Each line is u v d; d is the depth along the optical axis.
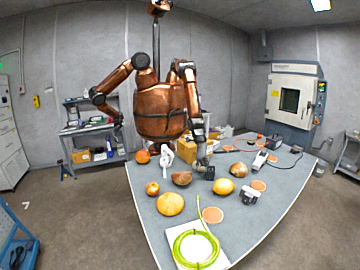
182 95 0.816
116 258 0.750
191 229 0.364
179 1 1.771
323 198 1.012
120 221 1.127
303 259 0.503
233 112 3.546
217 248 0.287
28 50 1.115
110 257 0.747
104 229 1.007
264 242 0.810
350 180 1.047
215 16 2.279
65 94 1.729
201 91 2.874
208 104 3.070
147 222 0.414
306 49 1.736
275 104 1.929
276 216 0.376
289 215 0.998
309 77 1.313
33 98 1.407
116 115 0.906
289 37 1.988
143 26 1.911
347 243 0.388
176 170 0.728
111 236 0.948
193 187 0.594
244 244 0.306
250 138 1.144
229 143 1.054
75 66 1.665
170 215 0.434
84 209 1.194
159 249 0.317
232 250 0.295
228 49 2.833
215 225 0.394
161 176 0.677
